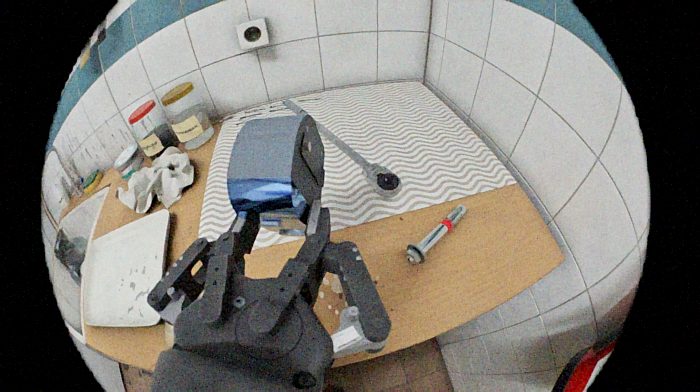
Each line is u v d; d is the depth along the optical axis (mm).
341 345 89
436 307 247
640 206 85
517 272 259
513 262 268
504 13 240
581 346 185
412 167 384
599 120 154
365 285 107
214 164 425
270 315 86
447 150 408
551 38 176
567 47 154
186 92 375
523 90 292
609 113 127
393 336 232
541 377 278
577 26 100
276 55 469
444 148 412
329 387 848
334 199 352
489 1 254
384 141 430
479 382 561
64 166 320
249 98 538
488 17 283
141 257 297
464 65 421
